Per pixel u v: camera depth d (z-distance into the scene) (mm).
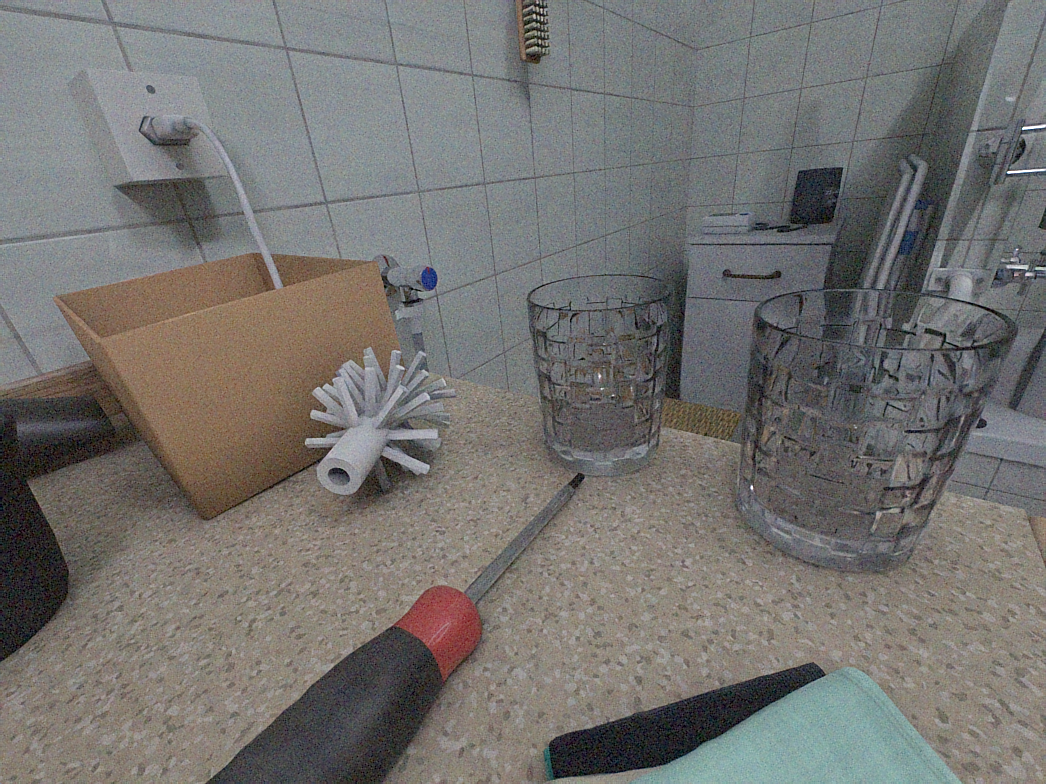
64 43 346
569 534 216
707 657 157
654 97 1203
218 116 434
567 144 917
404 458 243
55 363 375
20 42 329
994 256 685
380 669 135
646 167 1246
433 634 149
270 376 259
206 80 421
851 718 118
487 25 685
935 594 170
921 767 114
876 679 145
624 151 1123
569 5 837
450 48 638
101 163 375
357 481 213
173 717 156
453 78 652
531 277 903
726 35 1330
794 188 1383
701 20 1350
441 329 728
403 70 584
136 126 349
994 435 798
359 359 299
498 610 182
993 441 799
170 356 222
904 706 138
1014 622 157
